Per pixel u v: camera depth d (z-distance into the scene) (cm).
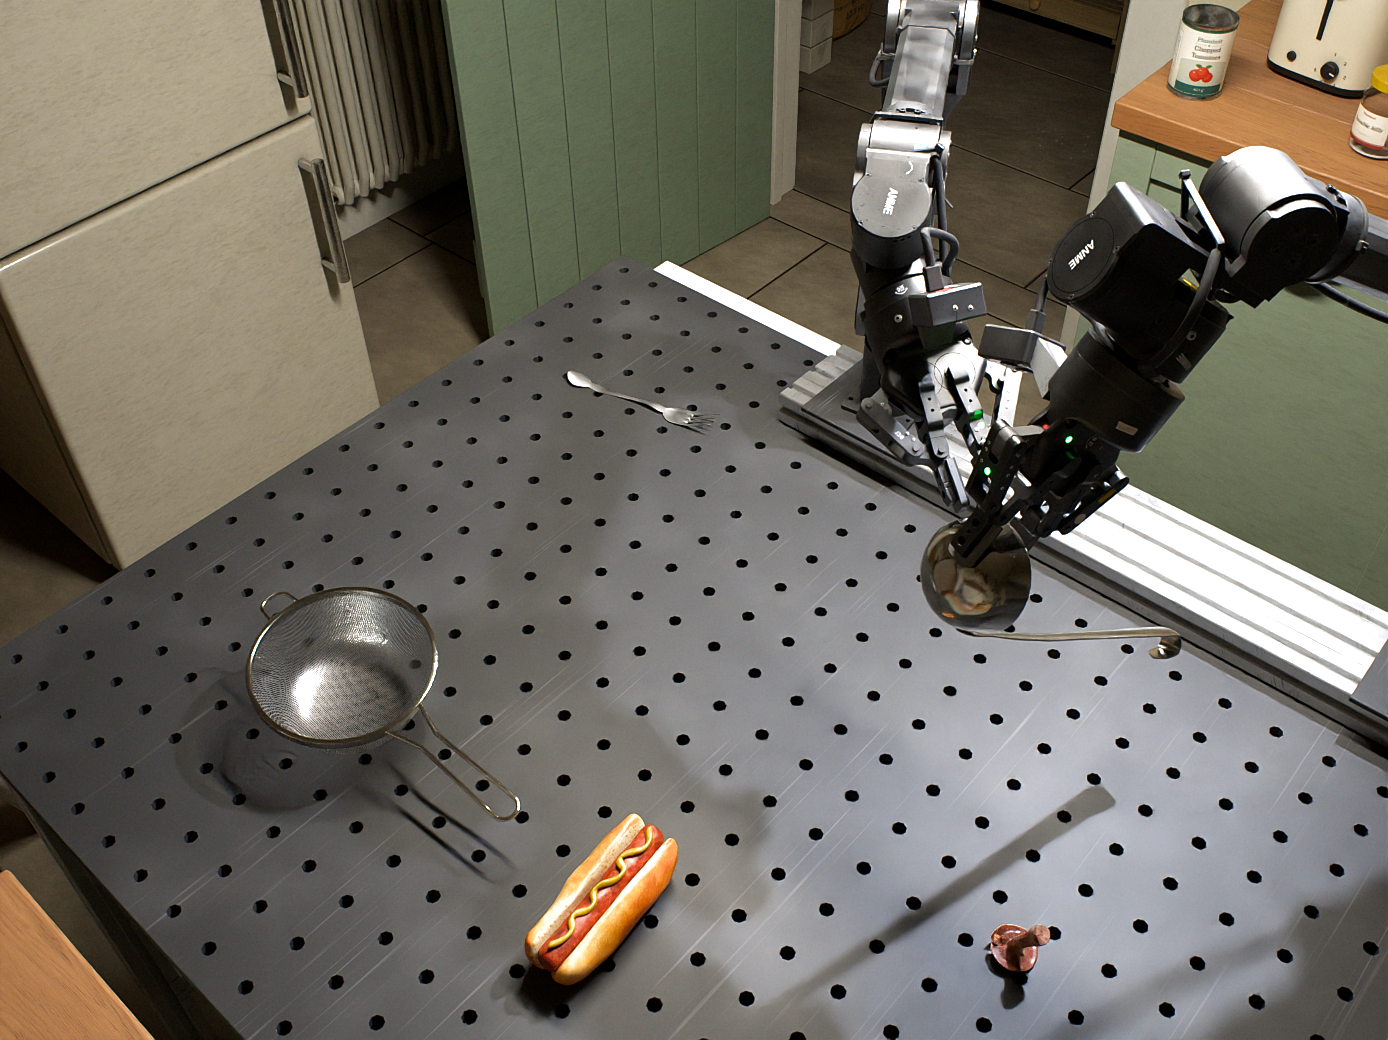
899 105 108.2
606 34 266.1
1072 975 105.7
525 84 258.3
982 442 99.9
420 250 327.7
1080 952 107.1
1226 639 126.4
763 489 147.0
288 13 207.6
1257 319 192.6
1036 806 117.0
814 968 106.6
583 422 154.9
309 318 247.5
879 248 98.5
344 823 117.0
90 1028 93.3
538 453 151.2
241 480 252.9
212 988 106.2
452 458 150.9
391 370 293.6
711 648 131.7
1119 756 120.5
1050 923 109.0
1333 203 78.4
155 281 218.8
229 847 115.5
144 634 133.0
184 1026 174.8
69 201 200.8
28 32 184.4
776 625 132.4
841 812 117.0
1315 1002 103.5
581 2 257.5
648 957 107.6
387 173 320.3
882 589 135.6
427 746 122.8
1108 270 77.9
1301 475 201.7
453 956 107.9
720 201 317.2
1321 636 124.7
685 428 153.8
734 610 133.9
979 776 119.3
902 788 118.6
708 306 170.6
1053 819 116.0
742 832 115.7
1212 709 124.0
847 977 106.0
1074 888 111.2
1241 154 79.9
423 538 141.9
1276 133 179.6
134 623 134.6
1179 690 125.7
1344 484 197.5
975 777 119.3
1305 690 123.3
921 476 143.1
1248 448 205.6
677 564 138.6
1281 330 191.0
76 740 123.8
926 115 107.3
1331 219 76.6
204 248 223.1
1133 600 131.9
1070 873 112.2
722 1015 104.0
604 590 136.2
